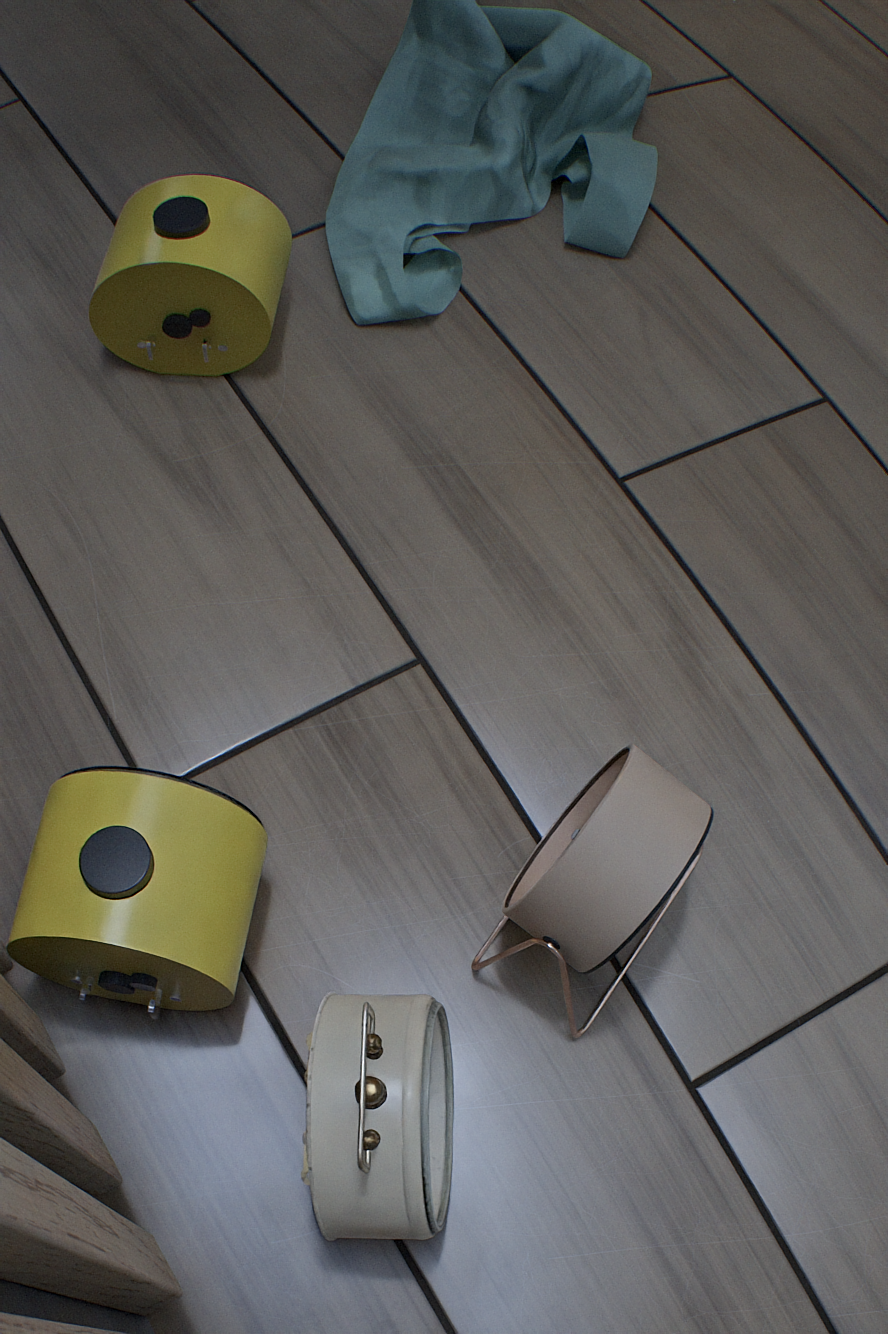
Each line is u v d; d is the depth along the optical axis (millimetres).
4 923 732
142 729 756
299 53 890
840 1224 700
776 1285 692
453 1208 700
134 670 764
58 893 628
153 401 807
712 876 740
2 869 738
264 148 862
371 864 739
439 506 789
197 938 635
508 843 742
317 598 774
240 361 794
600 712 760
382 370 812
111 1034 719
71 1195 440
